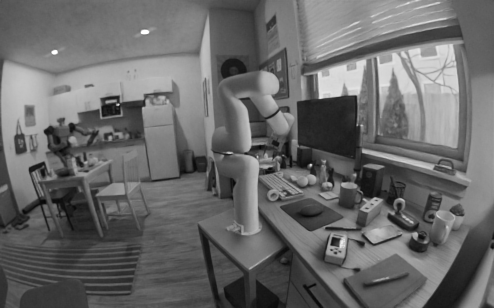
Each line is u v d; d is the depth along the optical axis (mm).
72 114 2959
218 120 2426
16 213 1625
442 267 279
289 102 1766
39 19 992
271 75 621
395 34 657
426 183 603
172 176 3565
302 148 1357
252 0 1933
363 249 473
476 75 288
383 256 420
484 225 280
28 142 2107
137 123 3726
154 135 3317
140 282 1120
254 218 694
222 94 585
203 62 3081
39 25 1095
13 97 1579
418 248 382
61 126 1964
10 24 644
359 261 429
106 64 3247
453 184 464
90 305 793
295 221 692
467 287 228
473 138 363
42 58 1917
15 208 1622
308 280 504
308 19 1286
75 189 1928
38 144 2353
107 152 3129
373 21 765
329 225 634
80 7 1258
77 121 3026
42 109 2521
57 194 1649
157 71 3636
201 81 3738
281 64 1769
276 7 1637
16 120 1735
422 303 217
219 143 653
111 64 3285
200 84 3970
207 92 2840
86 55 2613
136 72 3502
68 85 3034
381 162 862
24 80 1813
